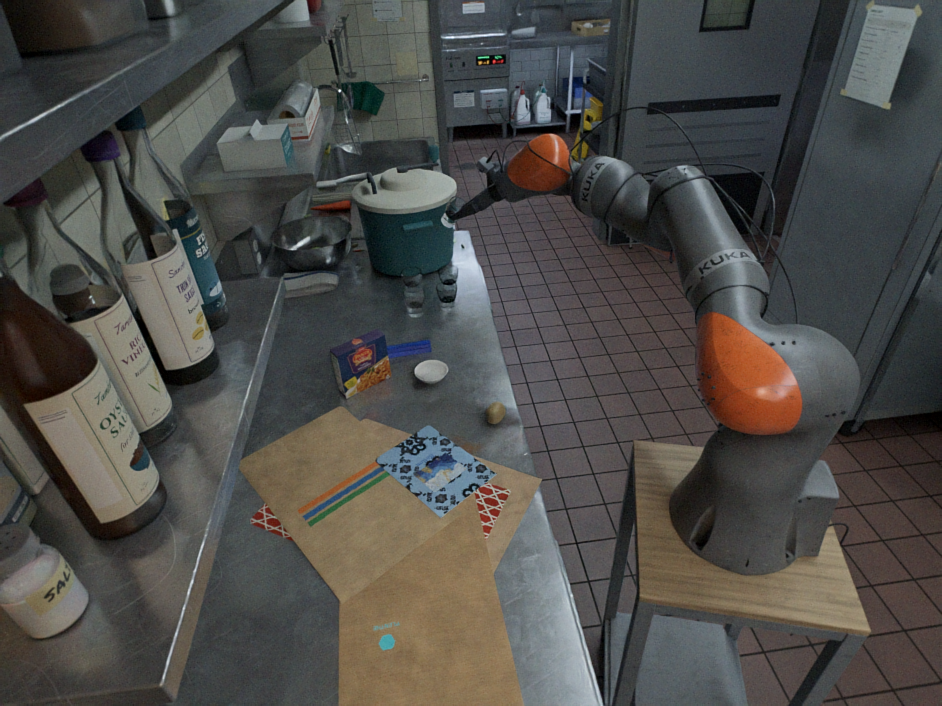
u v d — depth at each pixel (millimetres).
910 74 1854
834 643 1018
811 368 852
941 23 1731
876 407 2293
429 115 3444
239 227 1447
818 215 2345
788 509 1004
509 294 3511
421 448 1264
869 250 2098
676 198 1091
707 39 3254
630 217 1256
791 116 3569
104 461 483
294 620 962
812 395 851
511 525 1095
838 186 2218
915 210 1887
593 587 1954
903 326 2059
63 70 468
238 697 868
